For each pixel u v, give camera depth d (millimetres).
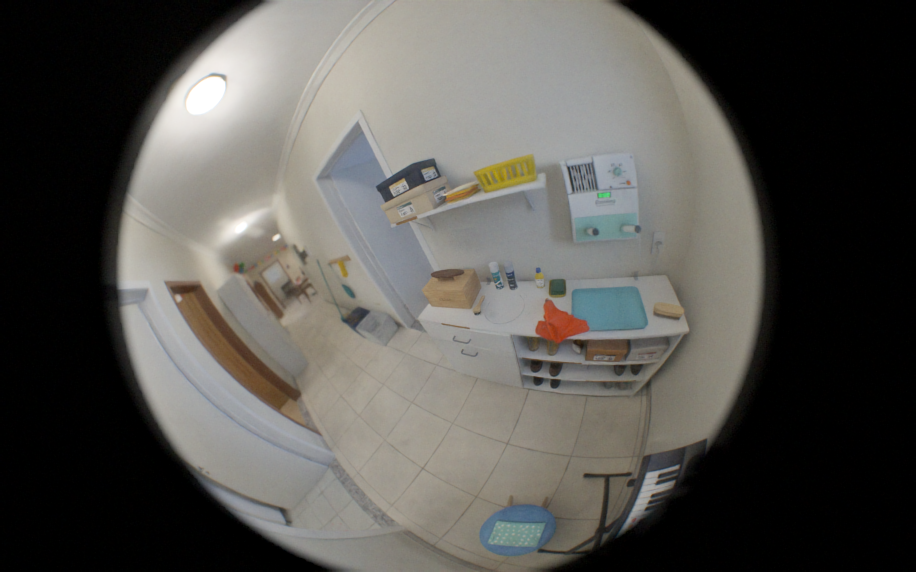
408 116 723
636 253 546
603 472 285
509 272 909
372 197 1921
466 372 1304
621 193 414
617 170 368
